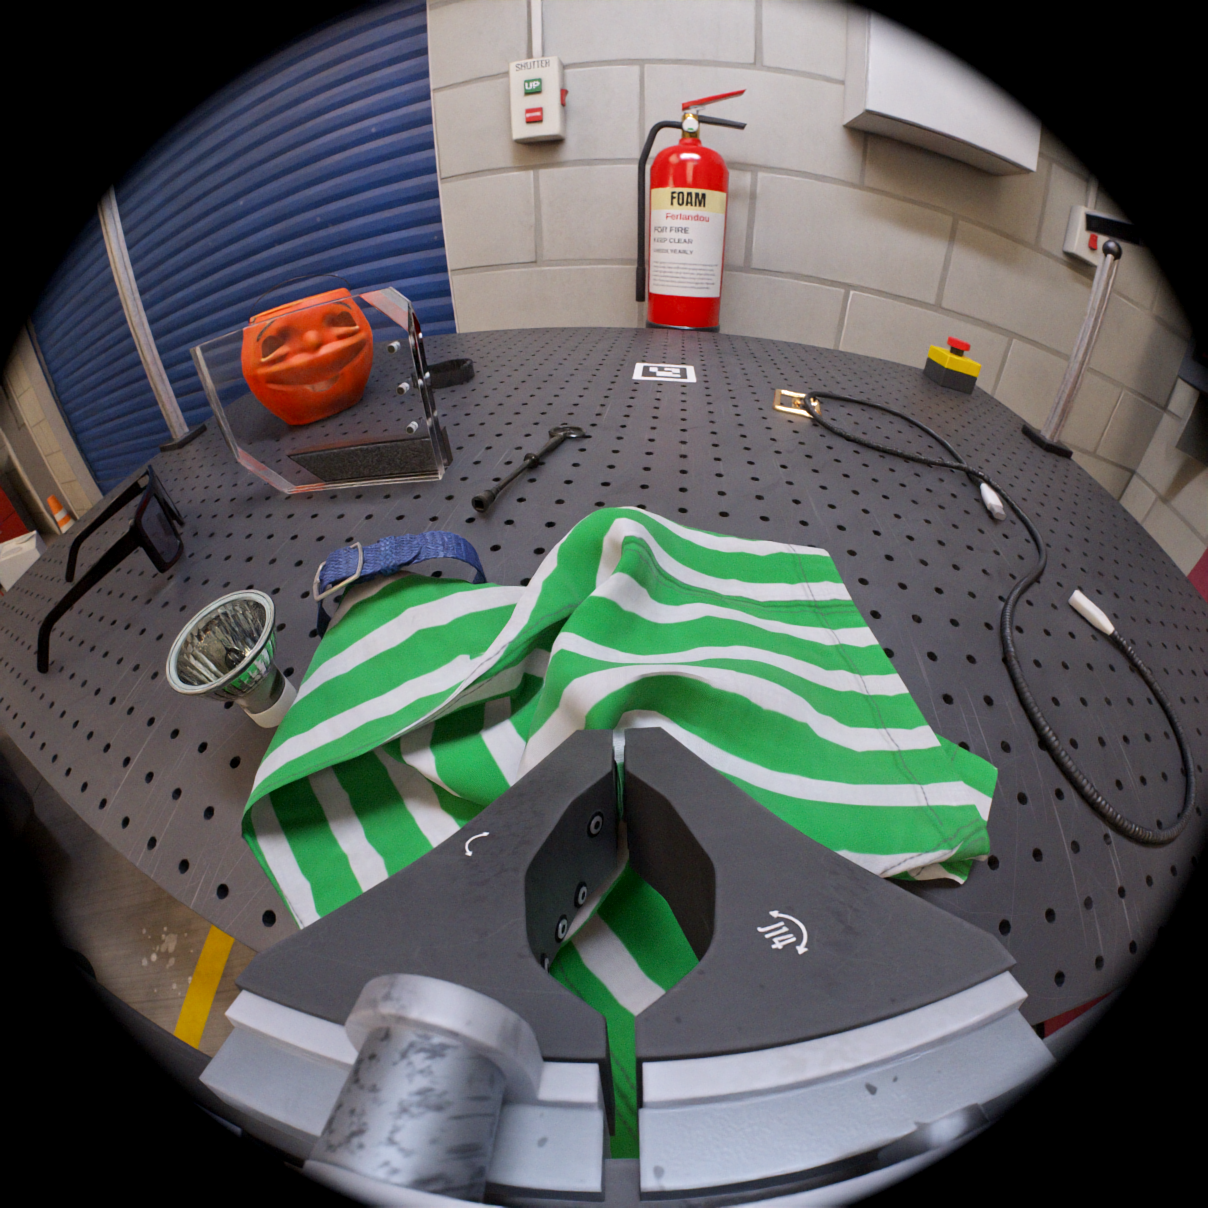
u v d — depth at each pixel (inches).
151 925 22.36
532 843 2.44
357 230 34.13
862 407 16.78
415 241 34.98
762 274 30.29
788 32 14.92
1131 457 29.19
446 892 1.98
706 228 24.04
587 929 4.09
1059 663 6.78
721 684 4.68
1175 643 6.78
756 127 21.56
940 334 29.55
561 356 21.27
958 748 5.66
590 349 22.30
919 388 20.56
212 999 19.60
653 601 6.77
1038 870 4.12
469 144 24.74
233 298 38.75
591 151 24.93
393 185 30.88
